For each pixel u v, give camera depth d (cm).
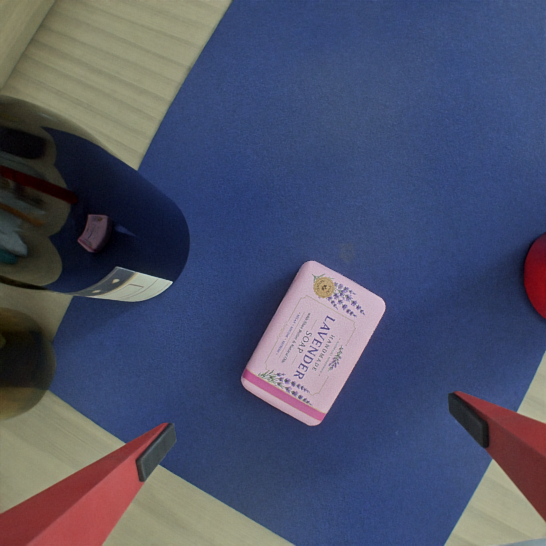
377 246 31.3
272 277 31.9
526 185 30.6
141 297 29.3
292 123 32.6
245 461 31.1
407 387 30.4
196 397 31.8
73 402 32.6
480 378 30.0
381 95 32.1
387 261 31.2
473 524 29.5
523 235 30.4
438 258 30.9
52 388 32.9
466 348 30.2
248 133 32.8
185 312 32.3
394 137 31.8
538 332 29.8
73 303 33.2
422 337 30.6
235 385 31.6
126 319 32.7
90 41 35.1
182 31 34.3
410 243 31.1
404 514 29.8
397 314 30.9
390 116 31.9
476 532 29.5
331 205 31.8
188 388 31.9
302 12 33.2
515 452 9.7
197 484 31.3
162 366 32.2
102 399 32.4
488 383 29.9
